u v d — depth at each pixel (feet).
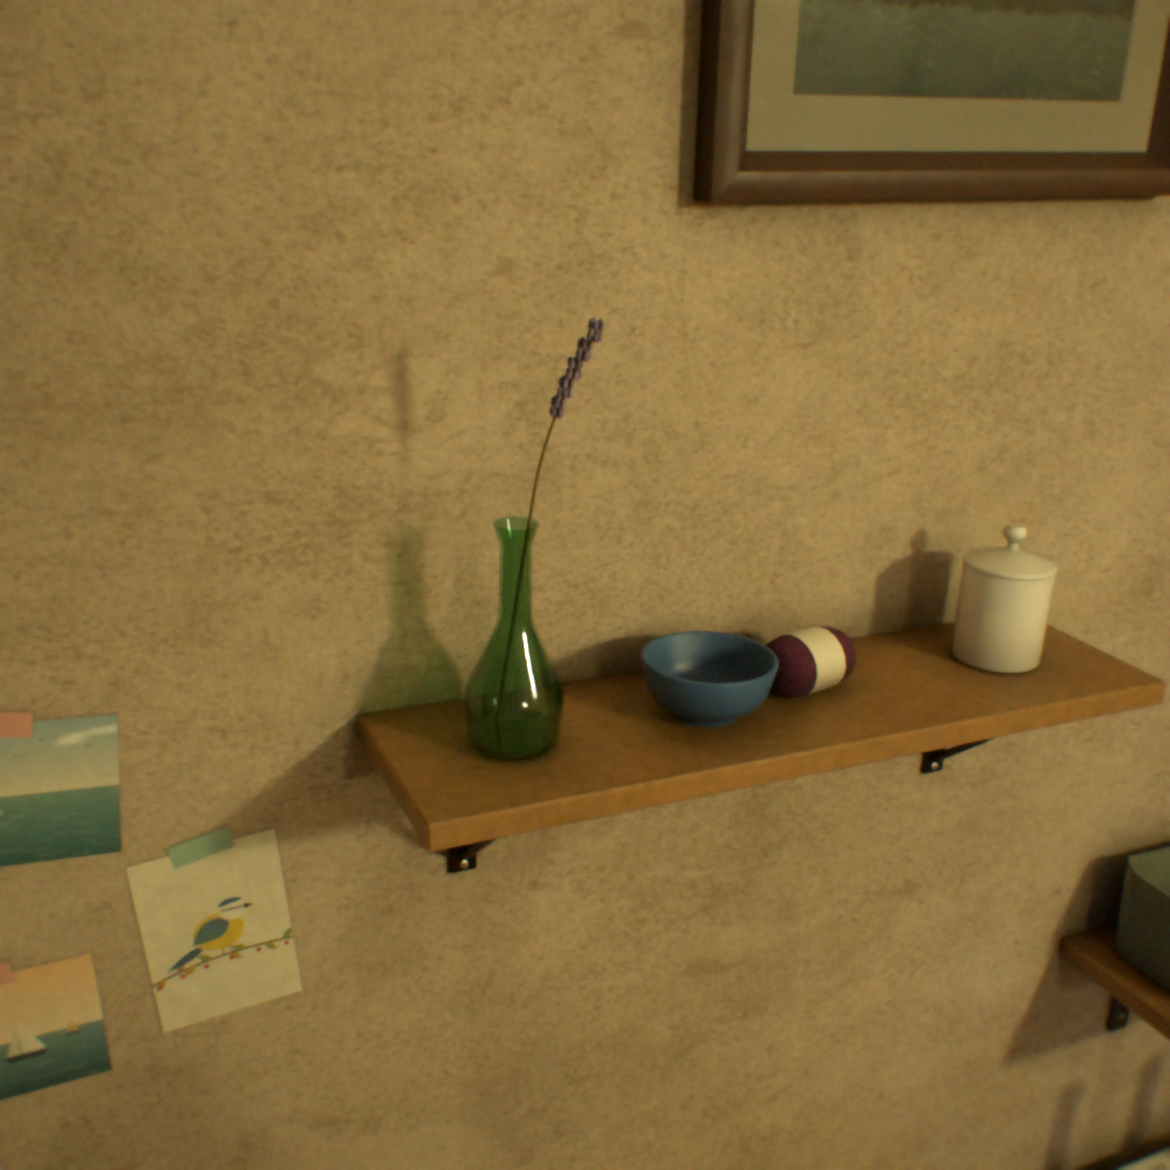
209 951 3.117
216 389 2.663
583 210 2.852
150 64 2.407
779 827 3.750
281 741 3.003
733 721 3.076
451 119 2.666
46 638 2.699
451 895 3.356
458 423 2.907
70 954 2.974
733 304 3.087
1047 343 3.525
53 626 2.697
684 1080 3.959
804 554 3.438
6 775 2.763
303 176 2.587
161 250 2.527
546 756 2.881
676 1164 4.079
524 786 2.750
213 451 2.705
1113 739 4.225
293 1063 3.338
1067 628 3.952
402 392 2.828
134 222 2.490
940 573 3.660
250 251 2.596
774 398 3.227
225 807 3.004
